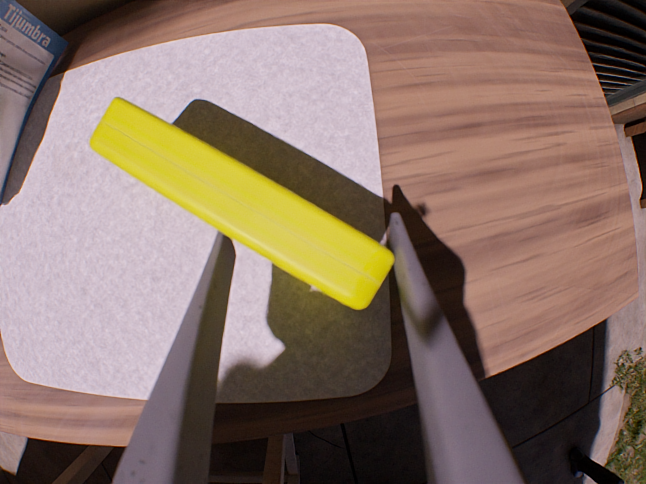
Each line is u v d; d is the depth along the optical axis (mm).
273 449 595
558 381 1038
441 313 97
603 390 1054
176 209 187
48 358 182
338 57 190
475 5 197
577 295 201
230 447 984
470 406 74
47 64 172
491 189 197
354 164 191
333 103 190
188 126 187
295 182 189
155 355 186
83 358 184
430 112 195
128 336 185
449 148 196
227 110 188
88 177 184
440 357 86
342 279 122
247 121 188
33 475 936
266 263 189
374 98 194
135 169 118
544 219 199
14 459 931
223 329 122
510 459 61
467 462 63
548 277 199
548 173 199
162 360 186
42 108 181
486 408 73
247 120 188
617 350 1055
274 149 189
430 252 195
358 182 191
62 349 183
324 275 121
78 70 182
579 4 316
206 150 119
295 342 190
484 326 197
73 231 183
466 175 196
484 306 197
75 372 183
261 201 120
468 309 197
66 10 170
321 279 121
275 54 189
